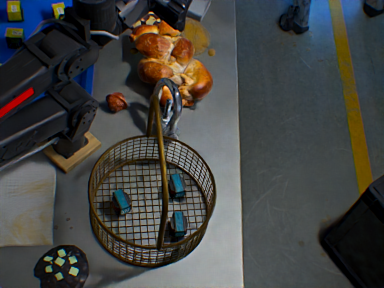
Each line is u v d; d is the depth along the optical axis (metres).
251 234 1.867
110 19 0.803
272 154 2.049
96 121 1.071
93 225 0.943
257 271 1.800
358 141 2.133
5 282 0.887
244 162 2.014
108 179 1.009
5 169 0.990
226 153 1.072
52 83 0.812
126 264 0.929
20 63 0.772
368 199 1.566
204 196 1.011
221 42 1.224
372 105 2.239
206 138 1.085
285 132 2.110
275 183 1.985
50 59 0.774
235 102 1.141
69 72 0.805
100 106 1.091
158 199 1.001
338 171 2.048
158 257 0.943
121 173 1.019
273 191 1.966
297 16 2.335
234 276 0.944
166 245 0.866
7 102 0.753
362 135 2.151
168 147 1.062
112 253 0.931
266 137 2.086
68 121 0.923
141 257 0.895
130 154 1.042
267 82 2.229
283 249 1.853
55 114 0.881
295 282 1.798
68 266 0.909
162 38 1.111
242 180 1.973
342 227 1.740
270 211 1.922
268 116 2.139
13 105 0.770
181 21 0.853
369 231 1.629
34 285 0.891
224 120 1.113
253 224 1.887
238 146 1.085
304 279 1.807
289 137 2.100
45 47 0.792
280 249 1.852
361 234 1.670
